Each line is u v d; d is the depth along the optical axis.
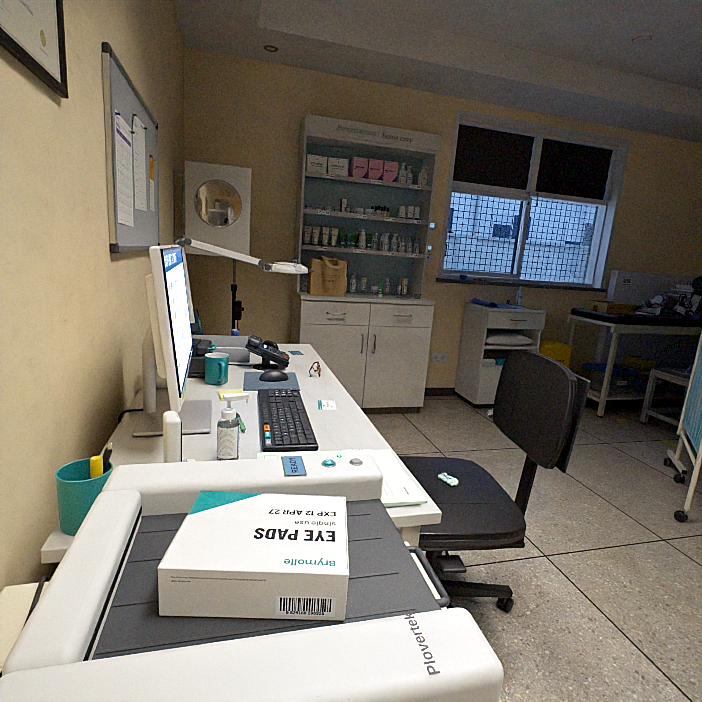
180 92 2.789
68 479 0.734
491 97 3.425
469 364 3.788
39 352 0.774
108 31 1.169
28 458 0.738
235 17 2.507
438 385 4.008
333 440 1.127
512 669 1.357
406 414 3.482
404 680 0.317
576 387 1.214
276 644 0.337
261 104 3.129
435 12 2.671
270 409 1.257
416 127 3.448
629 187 4.074
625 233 4.175
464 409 3.702
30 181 0.729
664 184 4.168
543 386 1.359
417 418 3.413
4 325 0.652
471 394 3.750
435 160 3.296
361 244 3.338
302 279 3.450
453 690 0.322
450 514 1.290
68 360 0.915
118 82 1.231
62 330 0.879
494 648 1.426
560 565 1.849
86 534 0.444
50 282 0.817
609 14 2.555
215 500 0.498
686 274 4.477
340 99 3.258
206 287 3.303
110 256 1.222
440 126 3.495
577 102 3.394
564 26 2.717
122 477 0.553
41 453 0.789
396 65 2.979
